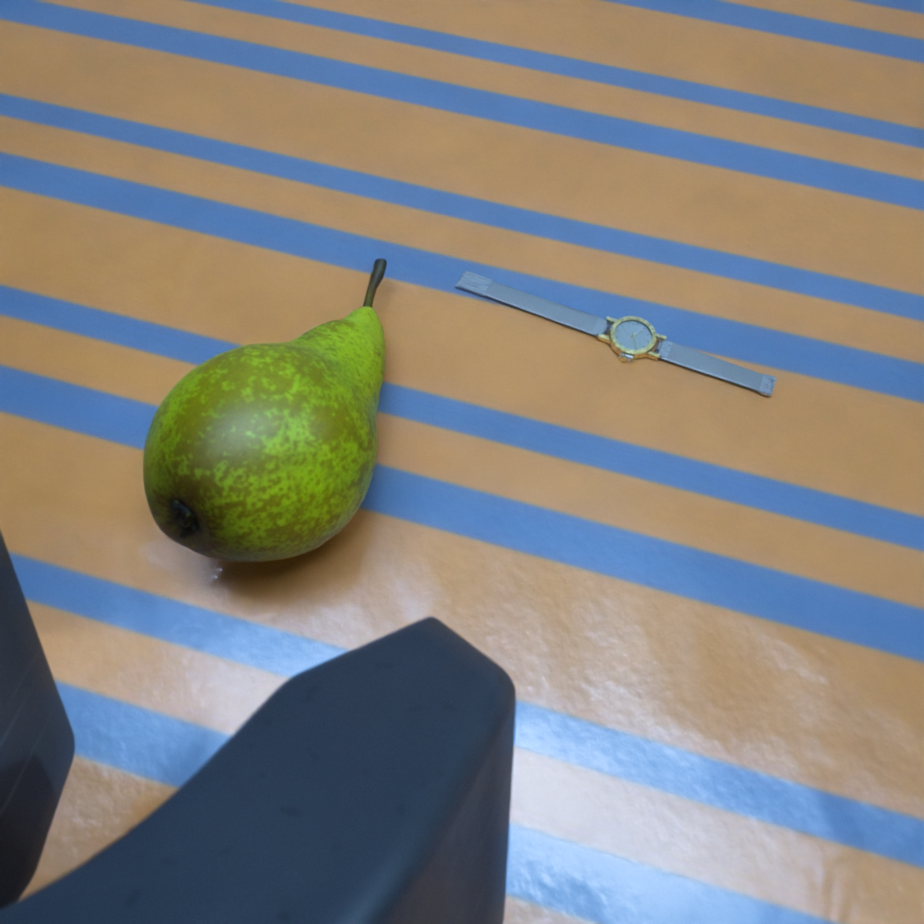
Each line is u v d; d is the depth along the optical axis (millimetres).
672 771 214
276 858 79
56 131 322
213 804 84
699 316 283
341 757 92
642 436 260
